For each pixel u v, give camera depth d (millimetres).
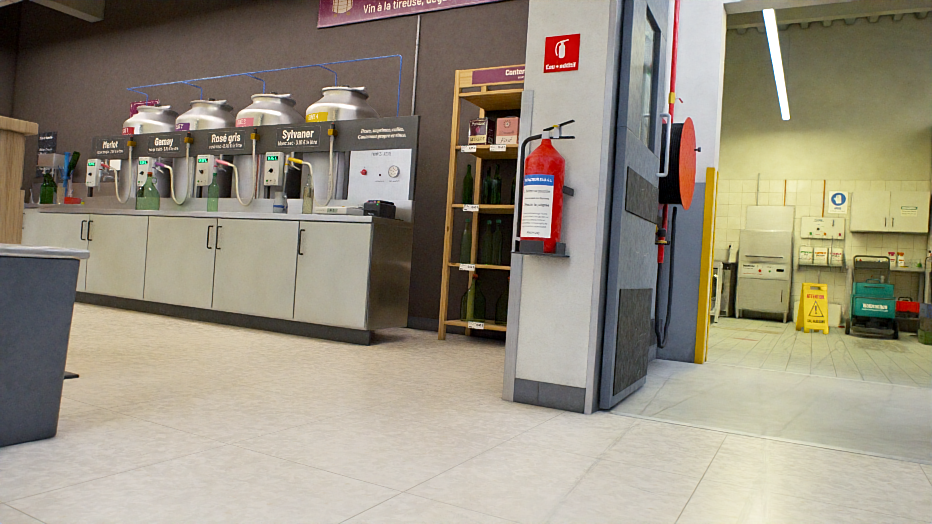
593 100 2574
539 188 2475
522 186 2591
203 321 4816
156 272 5025
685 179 3845
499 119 4635
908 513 1602
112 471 1546
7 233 2170
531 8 2715
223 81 6475
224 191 5868
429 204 5272
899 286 9311
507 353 2706
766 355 4993
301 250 4323
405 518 1395
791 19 8964
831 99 9815
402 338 4604
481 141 4692
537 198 2477
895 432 2528
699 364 4226
